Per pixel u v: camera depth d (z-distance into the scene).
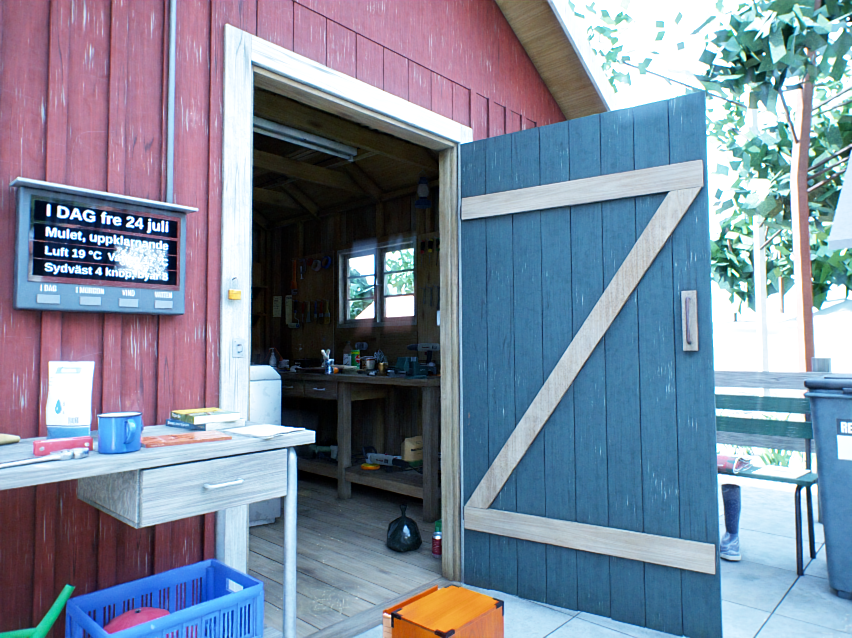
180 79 1.824
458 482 2.708
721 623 2.070
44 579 1.495
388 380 3.841
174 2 1.788
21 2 1.521
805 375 3.590
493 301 2.604
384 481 3.906
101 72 1.656
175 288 1.729
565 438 2.401
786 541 3.218
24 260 1.457
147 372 1.715
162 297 1.702
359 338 5.006
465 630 1.649
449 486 2.714
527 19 3.116
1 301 1.464
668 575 2.169
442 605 1.767
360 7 2.384
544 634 2.199
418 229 4.573
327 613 2.383
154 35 1.770
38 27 1.547
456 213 2.776
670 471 2.180
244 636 1.478
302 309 5.519
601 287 2.347
